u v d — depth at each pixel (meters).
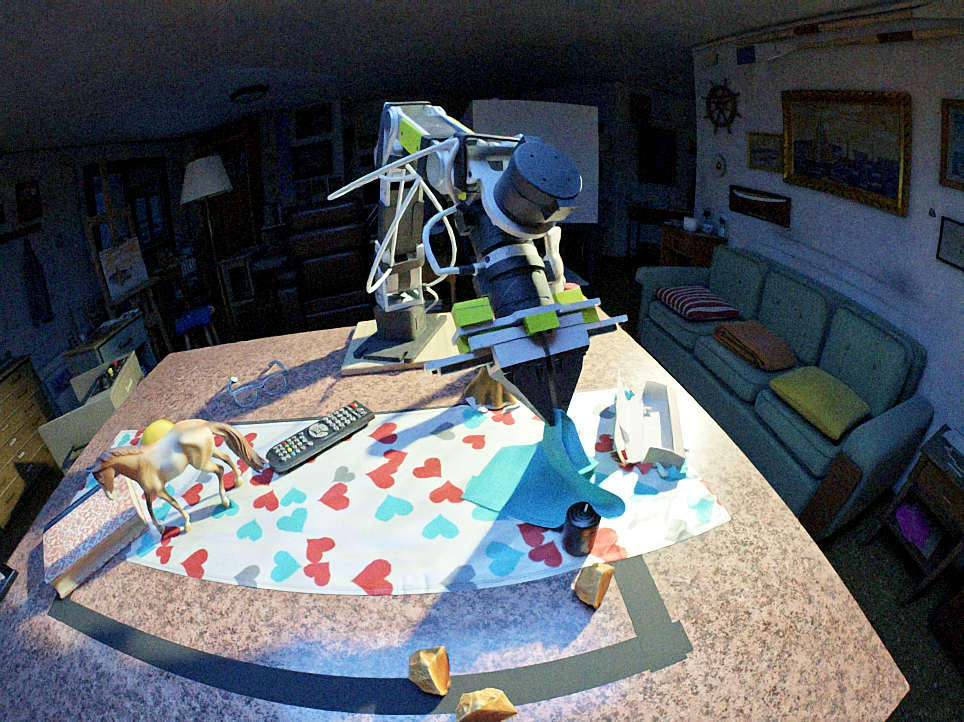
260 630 0.246
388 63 2.816
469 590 0.316
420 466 0.470
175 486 0.395
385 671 0.234
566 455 0.330
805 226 1.550
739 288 1.857
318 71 2.595
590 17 1.785
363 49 2.287
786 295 1.478
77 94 0.789
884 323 0.992
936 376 0.763
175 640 0.201
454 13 1.793
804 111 1.224
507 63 3.141
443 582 0.323
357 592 0.306
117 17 0.484
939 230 0.638
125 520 0.282
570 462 0.329
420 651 0.235
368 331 0.815
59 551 0.193
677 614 0.268
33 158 0.931
